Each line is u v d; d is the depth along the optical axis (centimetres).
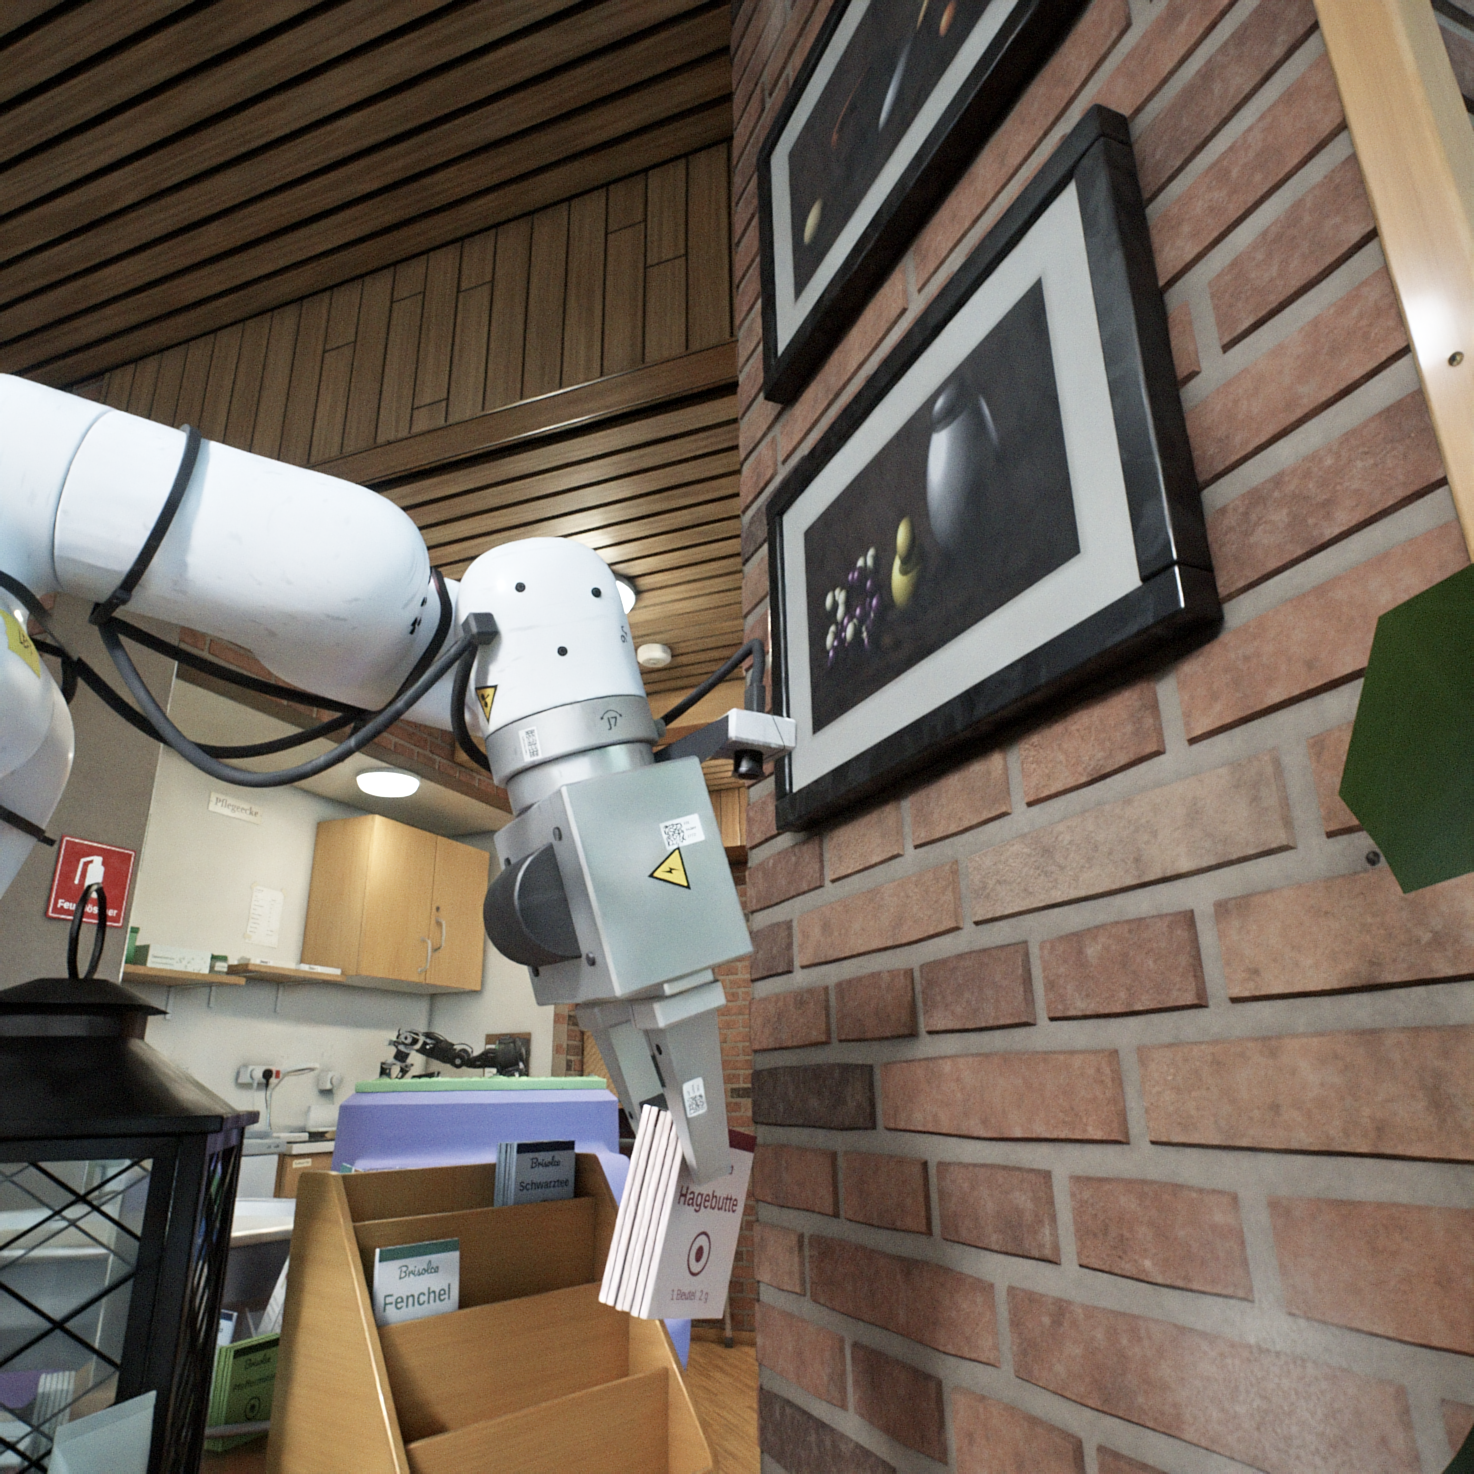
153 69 195.6
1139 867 52.4
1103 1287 51.9
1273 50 50.4
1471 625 6.9
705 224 207.4
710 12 186.8
